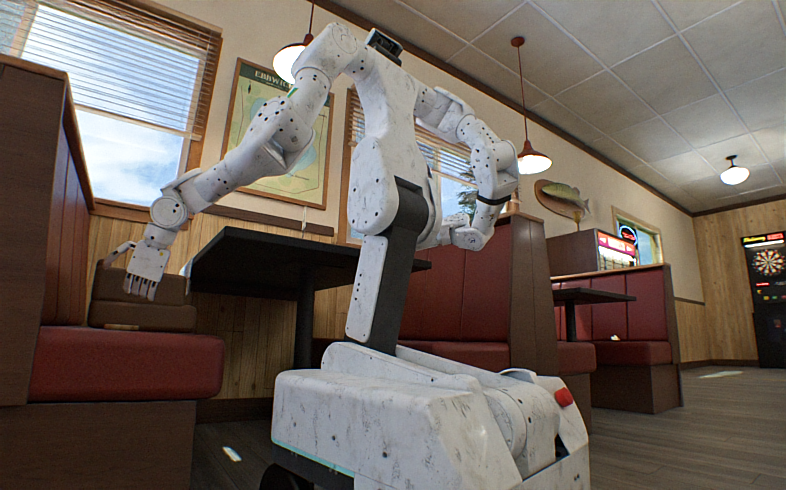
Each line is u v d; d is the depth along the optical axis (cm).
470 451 54.3
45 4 183.3
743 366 611.1
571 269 356.4
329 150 256.2
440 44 322.2
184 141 211.9
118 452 77.5
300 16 262.9
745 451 145.0
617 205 510.6
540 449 65.7
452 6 281.7
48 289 84.6
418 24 300.8
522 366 154.7
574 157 459.5
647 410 230.1
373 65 107.5
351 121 271.7
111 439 77.2
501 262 169.0
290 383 80.1
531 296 165.6
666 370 247.5
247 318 209.9
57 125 78.5
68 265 113.3
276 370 214.1
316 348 207.4
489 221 126.9
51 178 76.6
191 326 114.2
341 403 67.5
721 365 639.2
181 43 218.8
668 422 204.4
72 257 122.6
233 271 162.2
